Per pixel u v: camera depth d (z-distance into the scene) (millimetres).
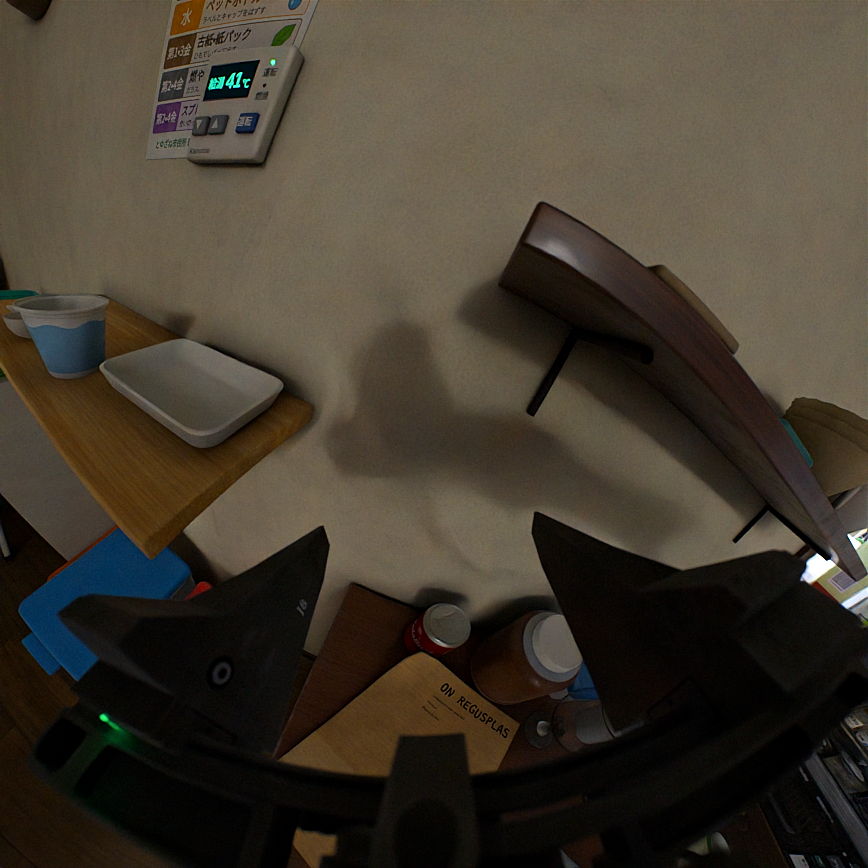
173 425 123
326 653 262
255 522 371
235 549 447
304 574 75
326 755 149
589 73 77
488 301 188
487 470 252
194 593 400
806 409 105
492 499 266
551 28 63
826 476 88
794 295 104
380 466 270
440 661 310
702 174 92
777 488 91
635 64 64
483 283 183
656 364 101
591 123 99
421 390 229
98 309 106
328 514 318
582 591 63
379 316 207
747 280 118
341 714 197
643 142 96
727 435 102
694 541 250
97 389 115
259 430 188
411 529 302
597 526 261
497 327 196
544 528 87
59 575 215
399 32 77
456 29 73
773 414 60
